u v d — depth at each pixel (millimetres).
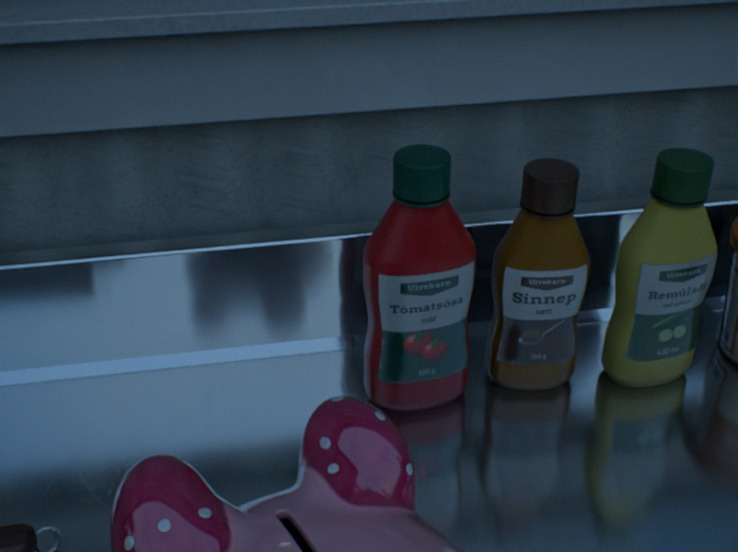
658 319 653
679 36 678
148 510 367
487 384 693
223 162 693
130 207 700
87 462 625
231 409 671
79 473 616
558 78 680
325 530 368
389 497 398
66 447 638
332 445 405
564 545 561
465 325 646
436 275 603
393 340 629
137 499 370
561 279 630
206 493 387
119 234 715
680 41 680
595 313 763
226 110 650
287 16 596
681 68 692
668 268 627
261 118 658
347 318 726
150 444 640
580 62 676
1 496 599
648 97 744
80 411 670
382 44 643
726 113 765
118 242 719
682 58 688
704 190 606
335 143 704
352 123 709
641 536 566
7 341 685
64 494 600
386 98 665
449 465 620
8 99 620
